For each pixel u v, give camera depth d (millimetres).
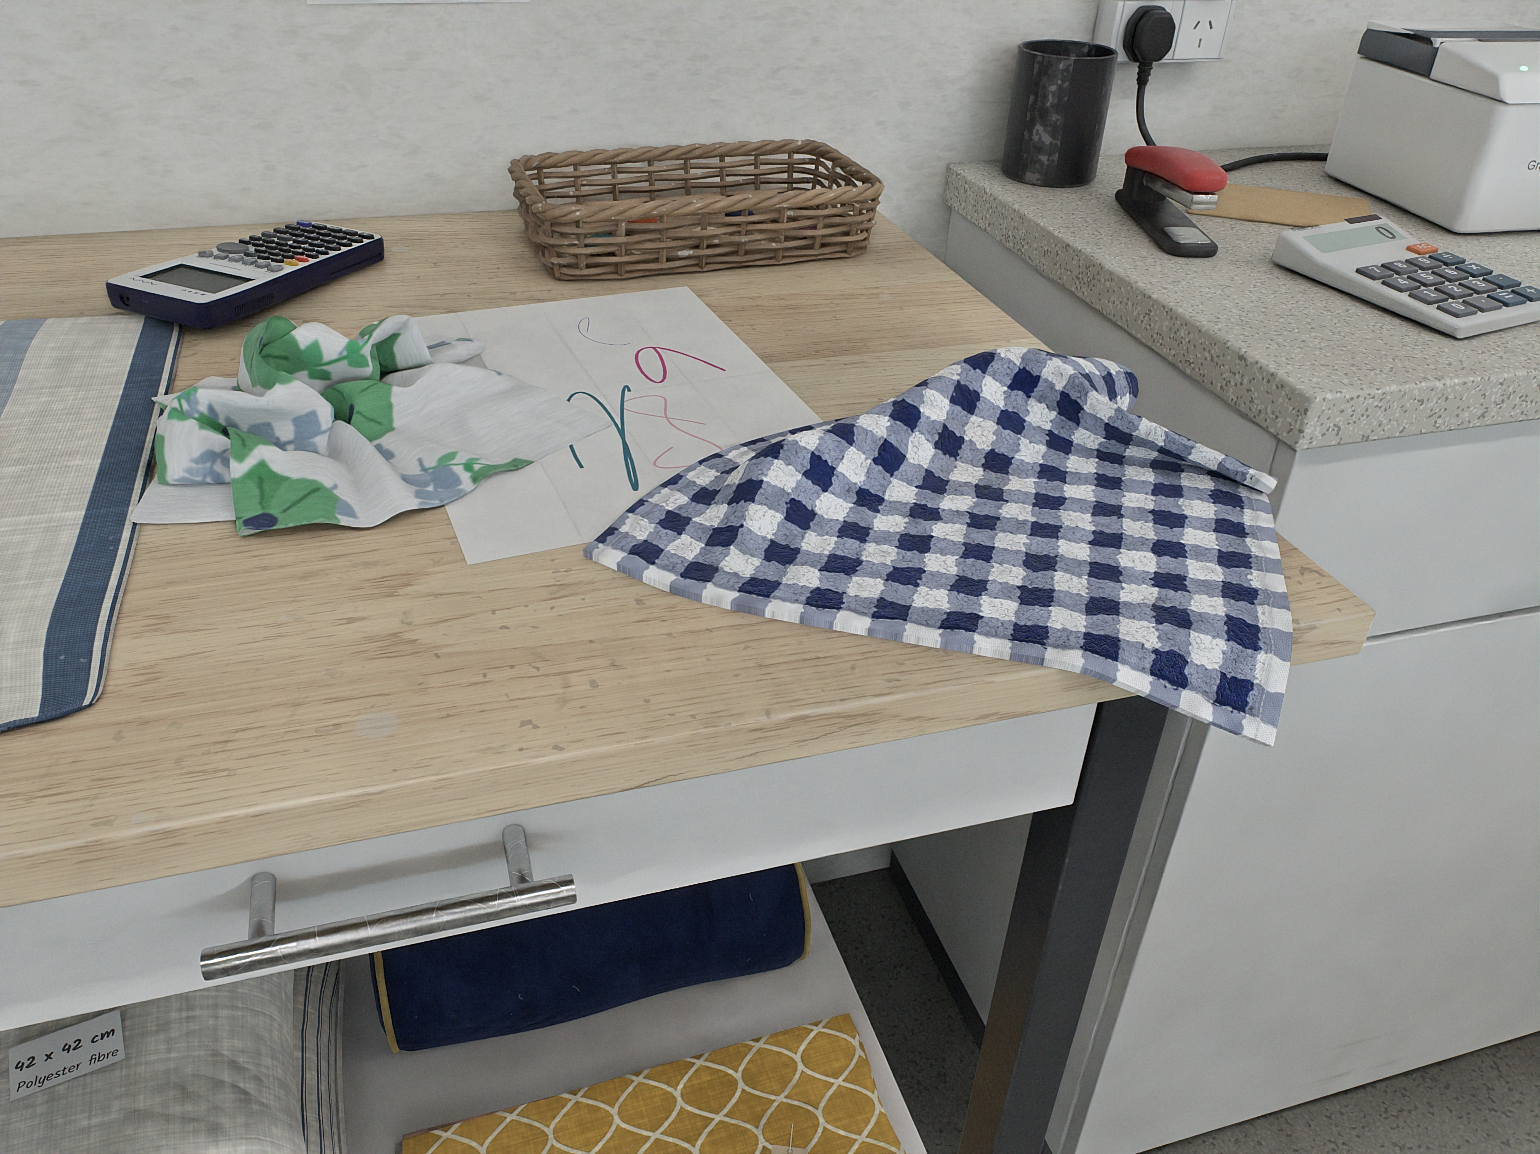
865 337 757
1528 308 754
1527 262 866
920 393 605
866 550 539
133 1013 859
